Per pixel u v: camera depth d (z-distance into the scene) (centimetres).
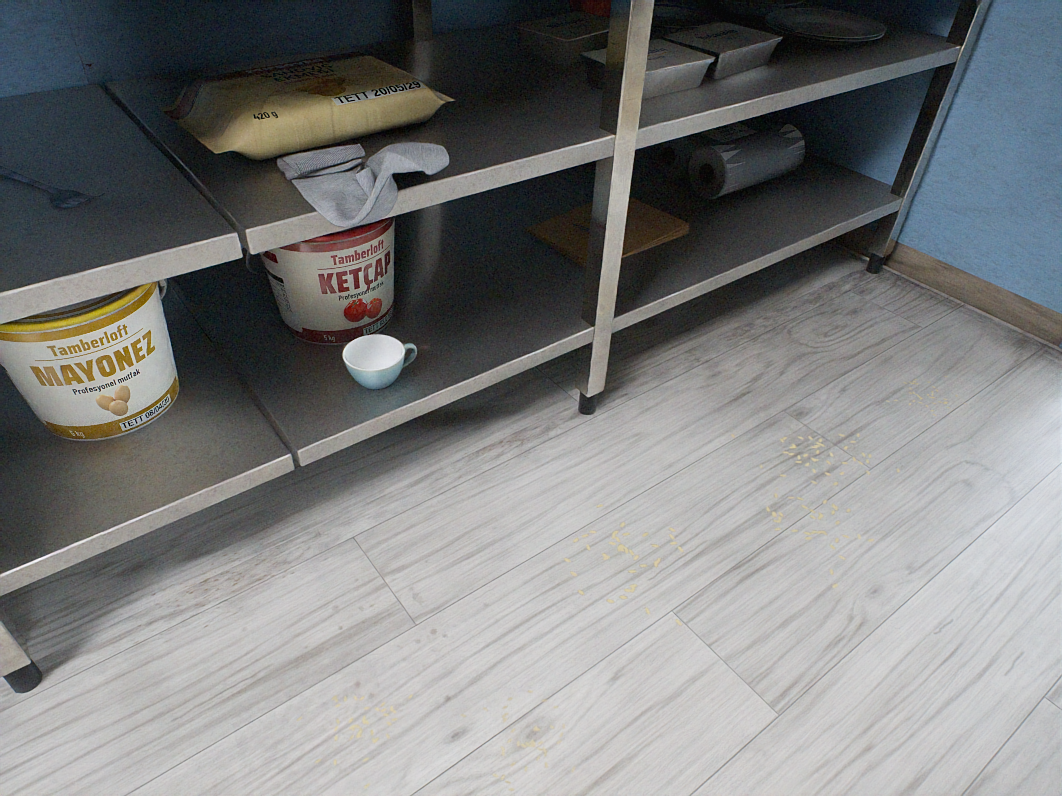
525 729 90.1
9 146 91.3
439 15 140.8
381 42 133.2
